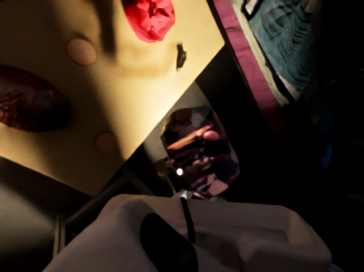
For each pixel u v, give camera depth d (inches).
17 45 9.87
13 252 29.44
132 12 12.14
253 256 4.47
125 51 13.22
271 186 85.29
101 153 13.64
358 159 70.46
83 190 13.38
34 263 31.51
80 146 12.66
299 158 42.34
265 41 23.39
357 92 72.38
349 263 69.68
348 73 43.53
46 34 10.45
